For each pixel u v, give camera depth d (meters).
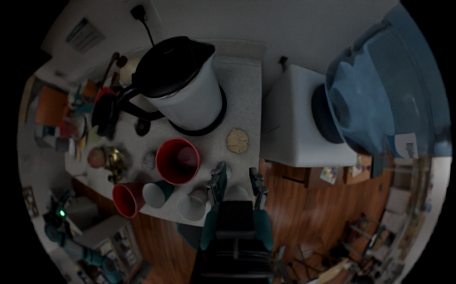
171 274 1.084
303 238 1.240
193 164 0.338
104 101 0.173
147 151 0.339
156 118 0.283
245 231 0.078
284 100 0.366
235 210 0.097
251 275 0.054
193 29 0.251
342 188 1.310
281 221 1.239
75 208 0.587
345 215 1.296
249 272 0.056
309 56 0.313
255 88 0.369
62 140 0.238
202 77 0.161
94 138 0.159
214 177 0.182
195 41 0.150
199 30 0.257
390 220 0.961
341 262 0.600
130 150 0.335
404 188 0.924
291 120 0.319
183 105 0.179
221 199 0.185
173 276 1.082
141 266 0.900
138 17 0.135
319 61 0.320
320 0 0.100
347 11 0.088
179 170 0.321
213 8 0.182
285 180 1.267
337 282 1.197
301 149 0.295
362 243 1.302
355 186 1.330
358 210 1.319
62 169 0.780
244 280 0.051
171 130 0.348
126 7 0.095
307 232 1.247
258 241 0.082
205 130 0.335
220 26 0.246
